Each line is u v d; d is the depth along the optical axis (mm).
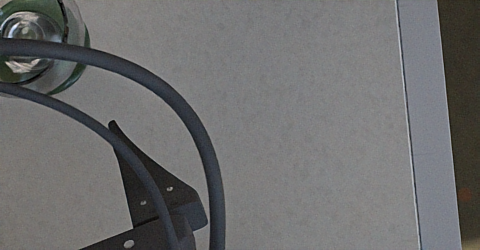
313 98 1020
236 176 1019
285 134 1020
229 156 1019
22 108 1020
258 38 1021
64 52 498
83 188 1019
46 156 1019
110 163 1019
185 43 1021
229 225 1018
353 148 1019
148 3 1022
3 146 1019
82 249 737
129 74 512
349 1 1022
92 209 1018
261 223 1018
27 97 490
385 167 1019
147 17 1022
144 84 516
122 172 790
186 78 1021
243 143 1019
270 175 1019
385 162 1019
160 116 1020
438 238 1021
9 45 487
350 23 1022
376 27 1022
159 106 1020
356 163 1019
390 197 1018
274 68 1021
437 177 1022
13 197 1018
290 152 1019
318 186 1019
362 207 1018
